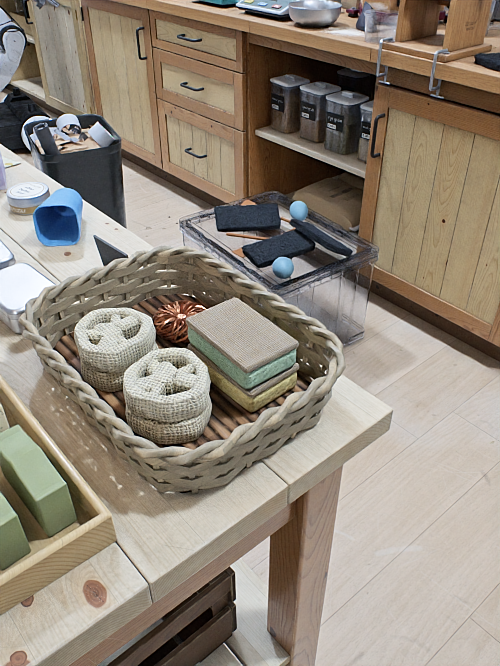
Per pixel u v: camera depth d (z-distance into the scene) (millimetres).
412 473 1546
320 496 679
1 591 436
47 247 896
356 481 1527
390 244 1968
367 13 1831
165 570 480
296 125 2281
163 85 2593
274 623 886
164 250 758
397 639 1207
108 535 489
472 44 1615
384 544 1382
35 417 615
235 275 708
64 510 490
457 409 1731
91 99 3289
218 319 630
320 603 853
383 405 630
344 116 2119
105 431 568
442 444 1625
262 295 675
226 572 818
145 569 480
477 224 1690
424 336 2005
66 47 3266
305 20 1861
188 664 852
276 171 2503
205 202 2820
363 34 1824
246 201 2044
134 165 3181
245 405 605
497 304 1744
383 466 1565
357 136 2103
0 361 686
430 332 2022
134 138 2964
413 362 1898
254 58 2161
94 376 624
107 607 455
